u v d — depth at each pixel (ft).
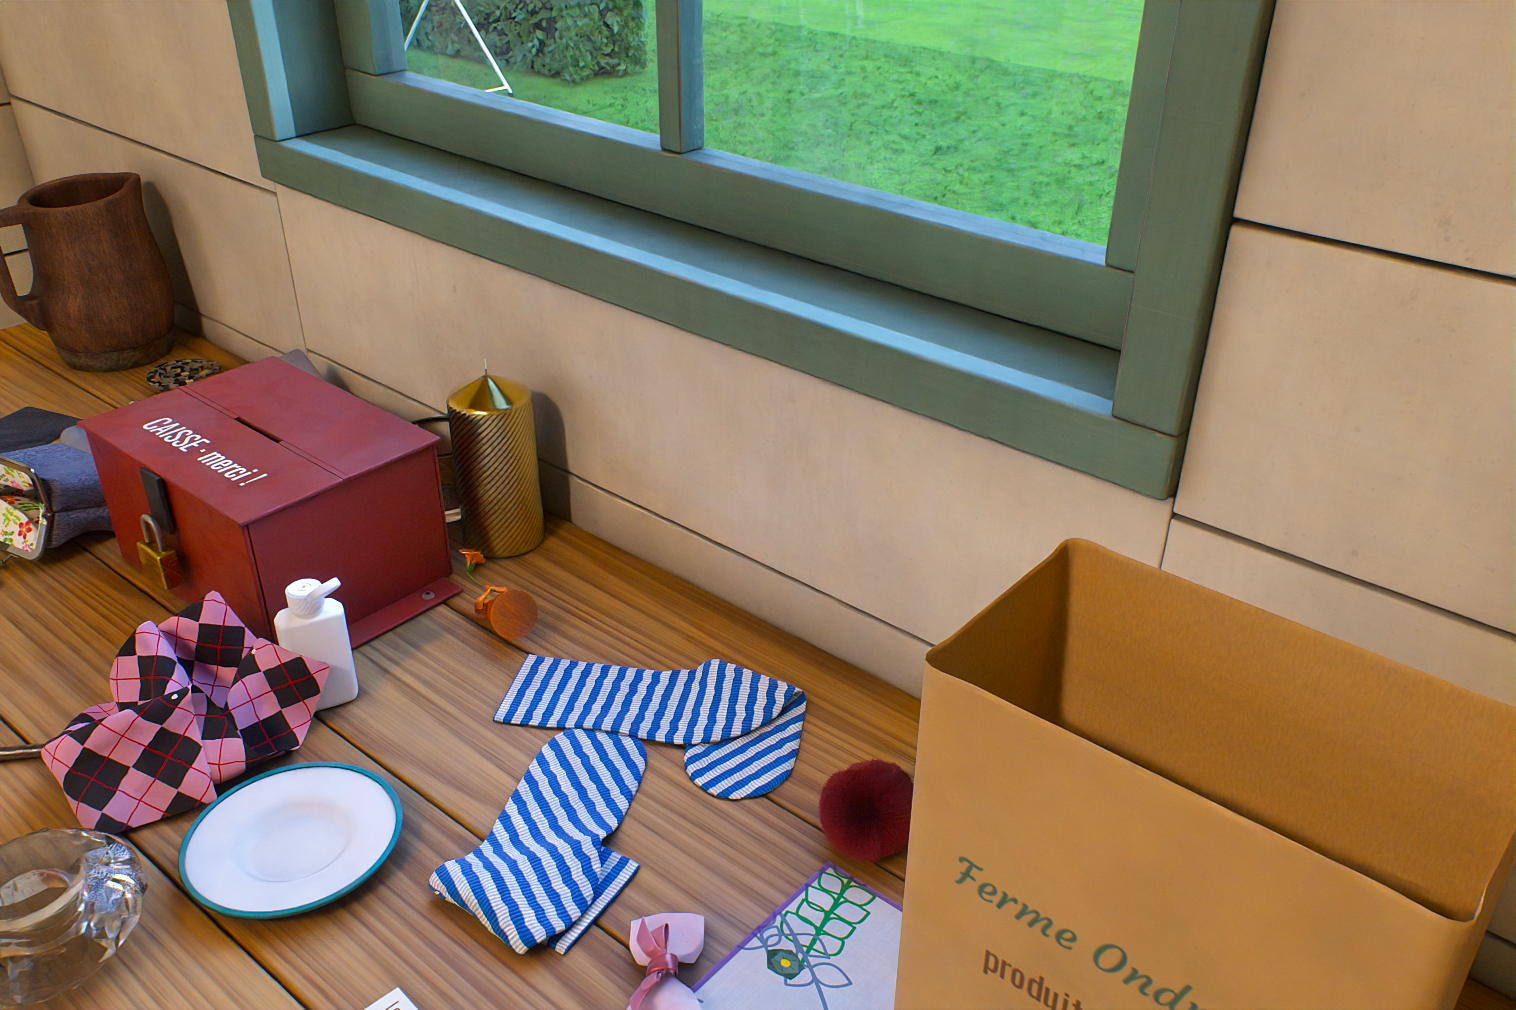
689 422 3.182
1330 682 1.812
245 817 2.605
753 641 3.191
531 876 2.471
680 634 3.213
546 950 2.380
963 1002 1.953
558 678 3.043
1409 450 2.074
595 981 2.322
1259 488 2.266
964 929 1.886
